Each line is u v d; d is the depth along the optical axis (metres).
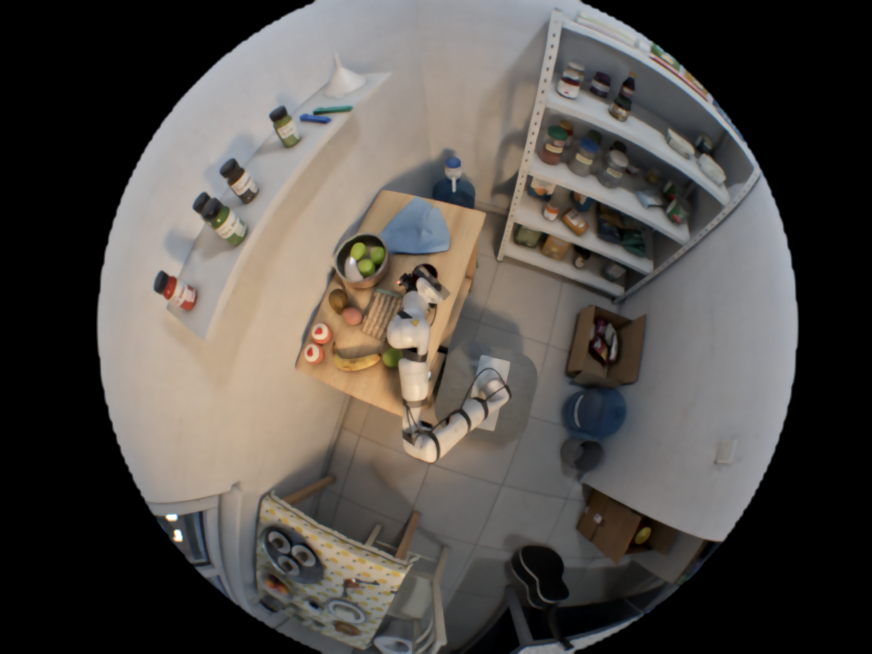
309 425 1.224
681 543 0.717
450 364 1.415
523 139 1.267
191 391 0.489
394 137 1.092
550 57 0.506
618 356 1.574
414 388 0.693
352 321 0.964
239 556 0.580
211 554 0.469
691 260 0.992
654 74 0.504
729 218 0.663
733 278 0.655
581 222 1.323
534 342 1.733
